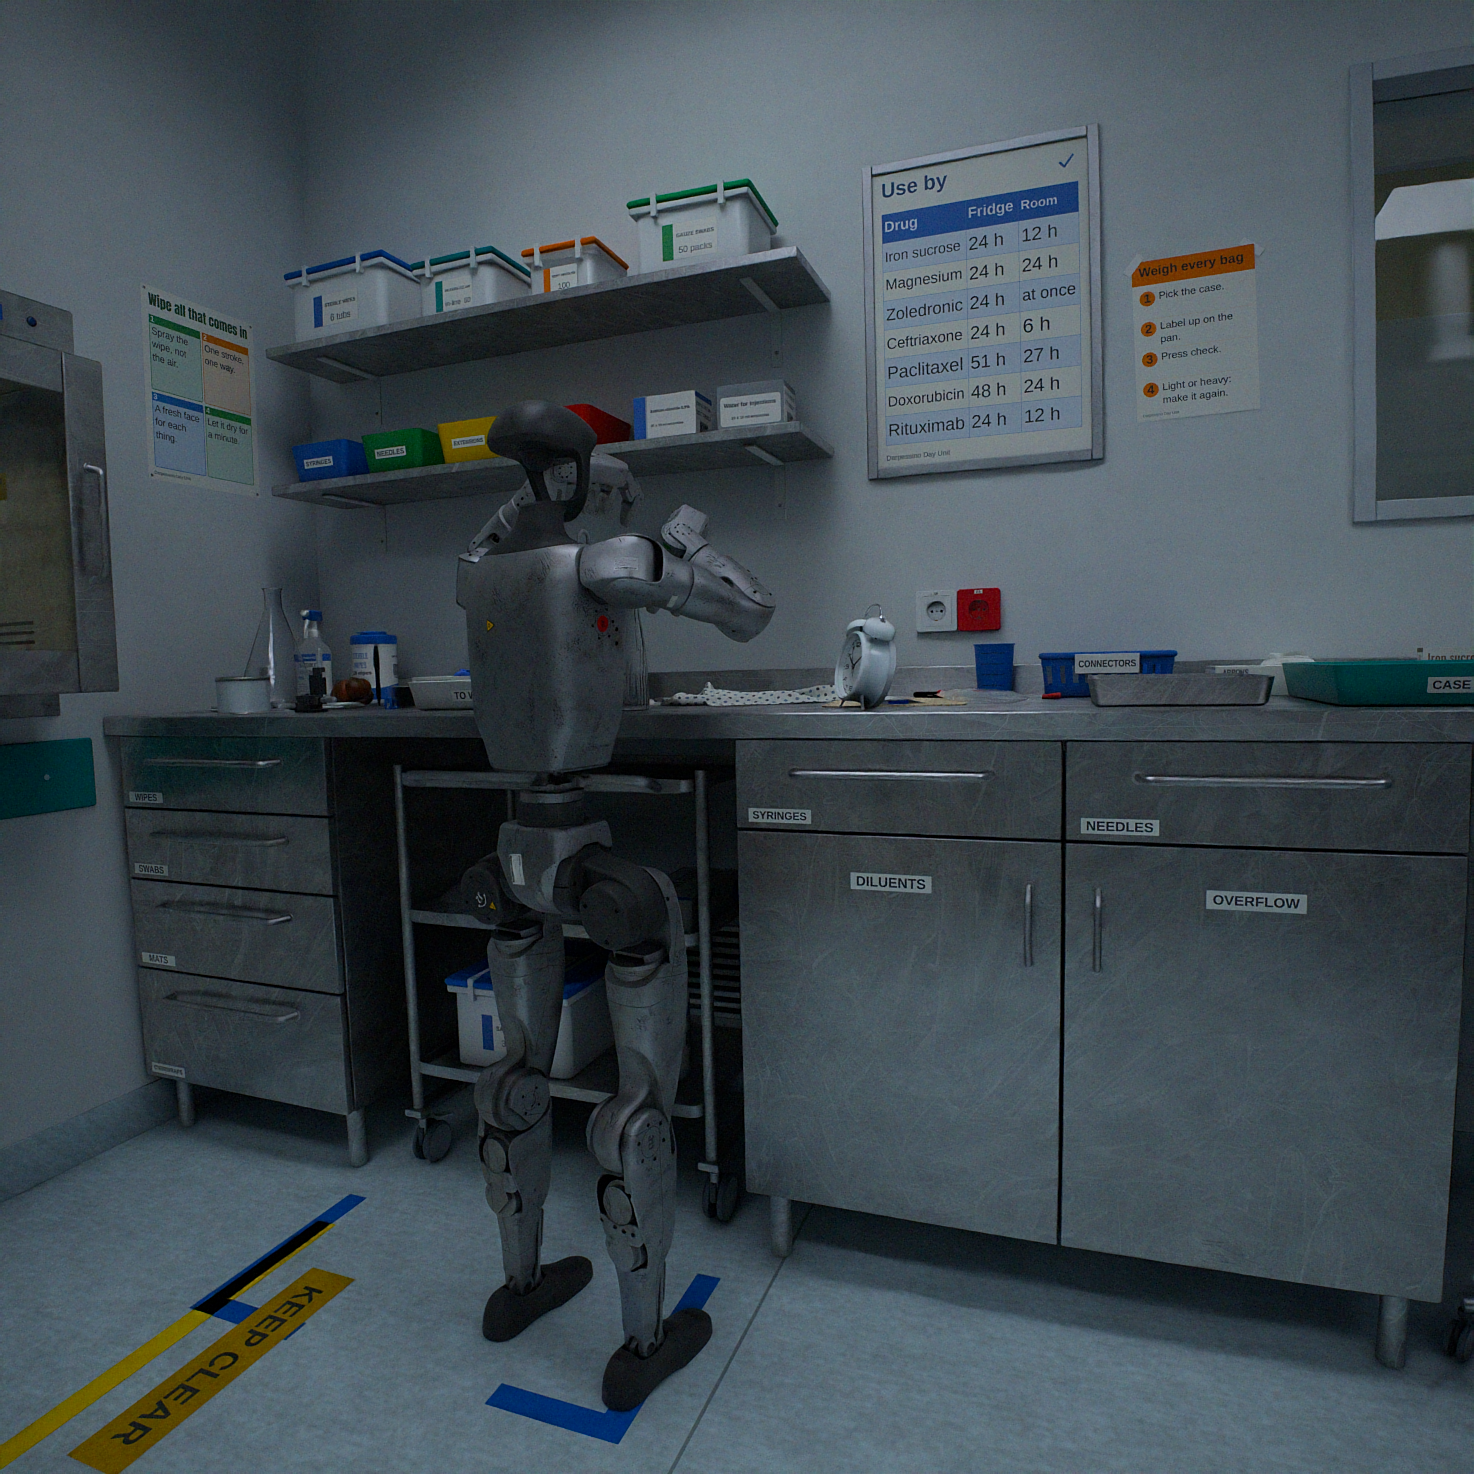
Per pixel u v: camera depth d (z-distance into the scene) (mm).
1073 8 1736
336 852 1764
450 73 2217
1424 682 1146
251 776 1798
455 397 2278
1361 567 1648
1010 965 1325
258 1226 1639
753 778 1438
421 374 2308
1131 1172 1287
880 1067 1403
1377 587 1642
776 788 1427
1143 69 1704
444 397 2289
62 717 1836
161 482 2036
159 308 2021
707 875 1573
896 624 1947
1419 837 1137
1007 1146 1345
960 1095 1364
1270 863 1199
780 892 1437
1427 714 1111
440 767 1878
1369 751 1150
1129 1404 1194
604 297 1888
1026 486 1837
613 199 2094
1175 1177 1267
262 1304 1429
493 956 1365
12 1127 1736
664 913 1223
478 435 2007
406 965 1804
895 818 1366
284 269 2344
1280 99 1631
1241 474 1704
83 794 1863
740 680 2054
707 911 1577
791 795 1419
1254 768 1197
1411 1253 1171
